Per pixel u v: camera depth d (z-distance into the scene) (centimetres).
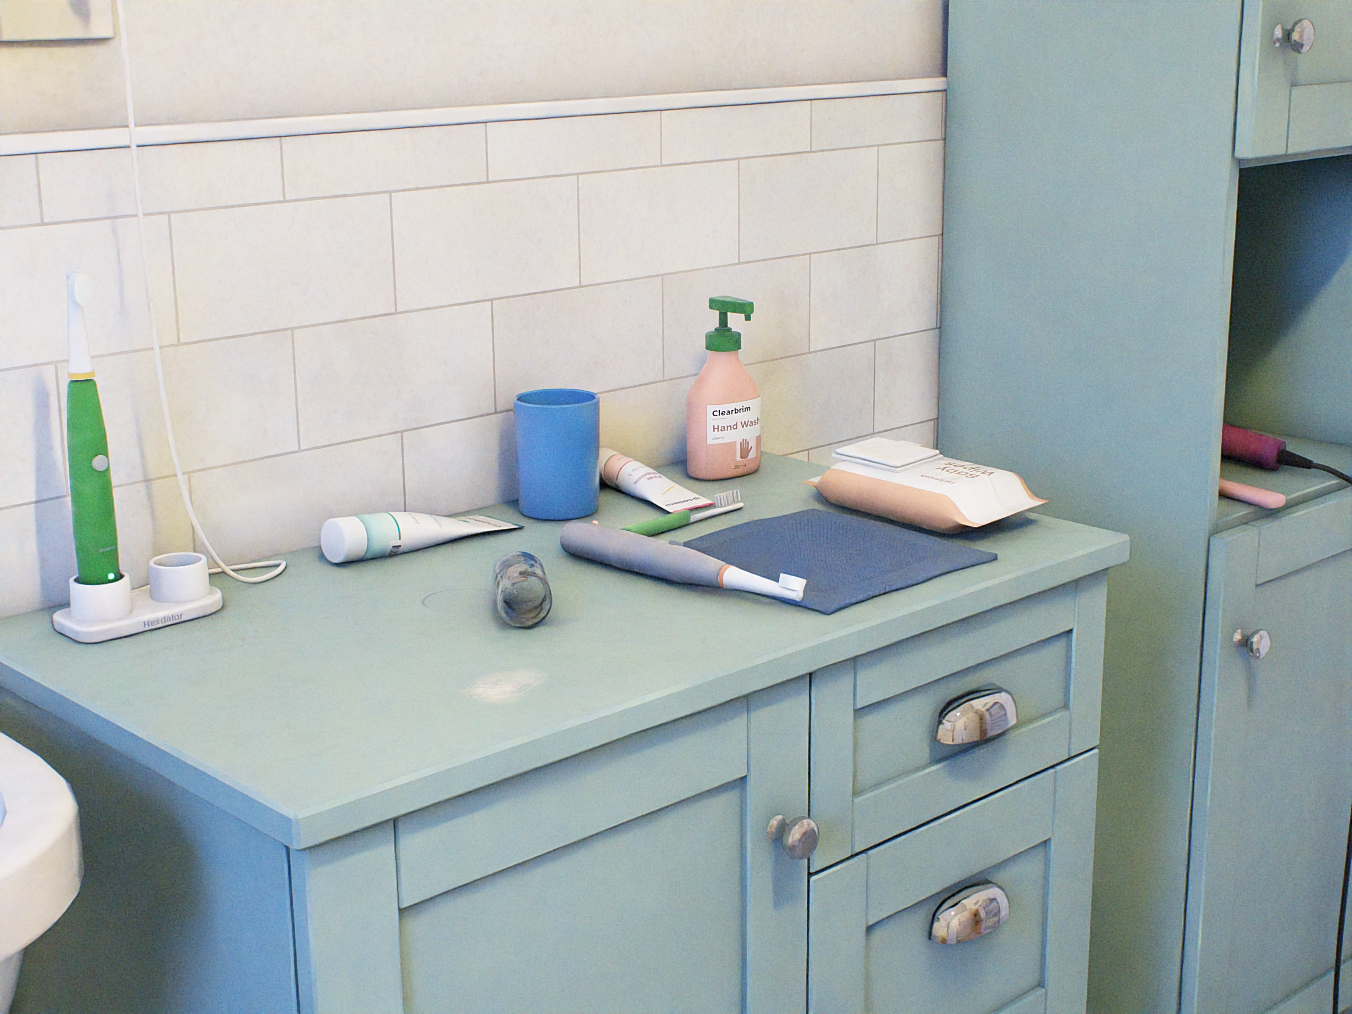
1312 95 185.8
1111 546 159.6
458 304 166.4
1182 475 192.0
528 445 165.6
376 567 154.3
